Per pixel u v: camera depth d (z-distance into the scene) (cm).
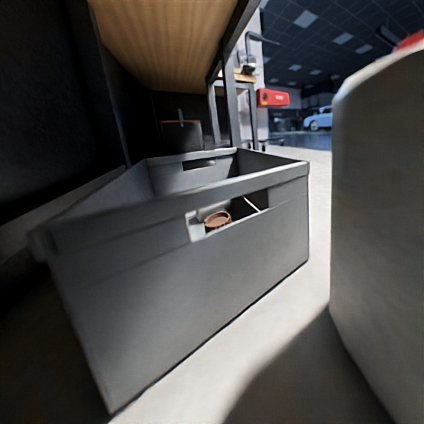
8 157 28.0
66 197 31.7
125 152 64.1
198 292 17.7
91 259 12.2
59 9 48.9
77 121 48.4
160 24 66.9
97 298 12.7
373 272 12.8
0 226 20.4
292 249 26.7
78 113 49.5
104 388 13.7
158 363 16.1
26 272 27.7
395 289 11.3
